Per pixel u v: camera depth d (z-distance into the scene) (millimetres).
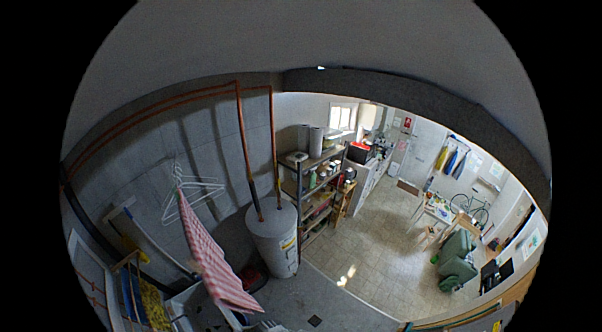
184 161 702
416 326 697
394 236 2281
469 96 214
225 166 970
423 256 1836
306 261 1958
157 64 140
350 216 2714
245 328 814
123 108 229
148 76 167
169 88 423
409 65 279
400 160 3787
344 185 2030
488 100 121
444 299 1031
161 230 671
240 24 137
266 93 937
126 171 370
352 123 2283
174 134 581
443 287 1137
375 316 1195
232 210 1188
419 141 3113
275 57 451
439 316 515
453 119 332
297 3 94
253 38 222
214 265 287
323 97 1426
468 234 1193
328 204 2156
